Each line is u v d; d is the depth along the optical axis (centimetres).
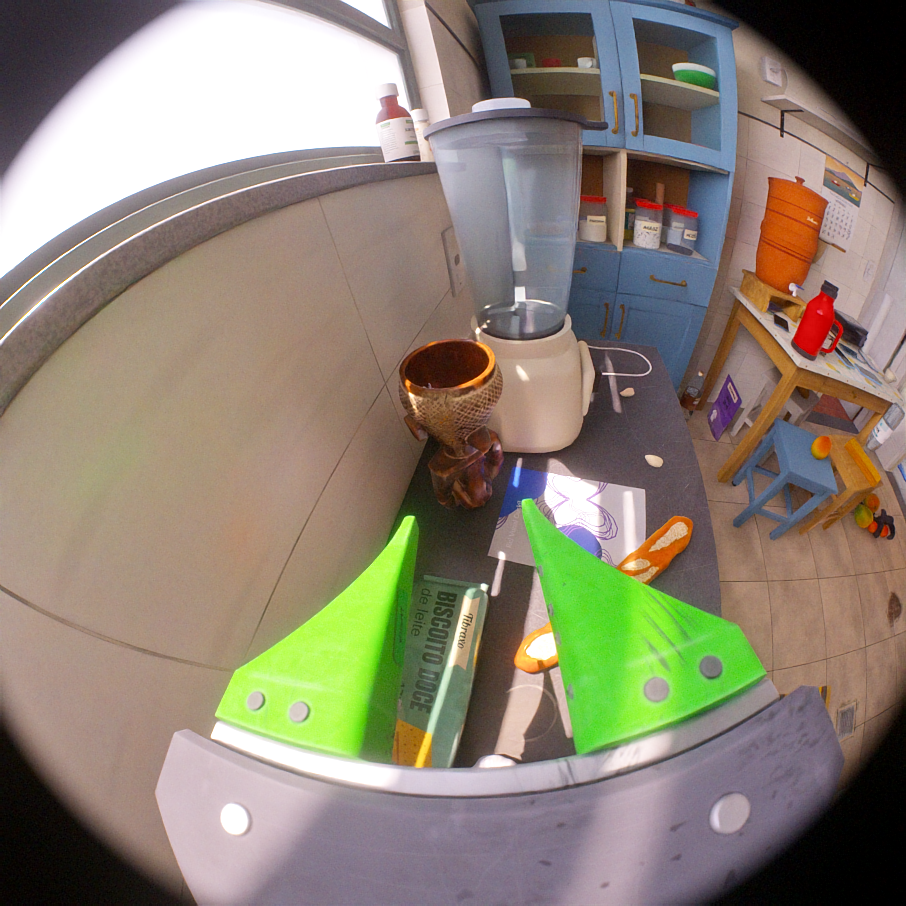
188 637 11.5
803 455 64.9
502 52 35.9
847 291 51.3
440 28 21.2
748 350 110.3
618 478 35.0
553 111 12.1
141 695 7.5
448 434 23.6
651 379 45.4
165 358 10.3
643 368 47.5
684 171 64.4
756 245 71.0
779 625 64.2
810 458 63.1
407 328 35.1
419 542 34.6
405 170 24.7
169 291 9.6
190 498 12.6
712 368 121.7
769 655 59.1
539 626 26.2
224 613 14.3
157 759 6.5
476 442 24.1
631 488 33.7
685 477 32.8
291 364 18.9
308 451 21.8
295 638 5.6
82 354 6.2
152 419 10.1
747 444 91.0
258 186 11.0
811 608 60.2
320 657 5.0
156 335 9.6
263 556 17.8
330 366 23.0
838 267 47.9
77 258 5.9
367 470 30.5
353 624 5.9
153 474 10.4
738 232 71.9
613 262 82.6
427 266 37.9
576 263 87.8
